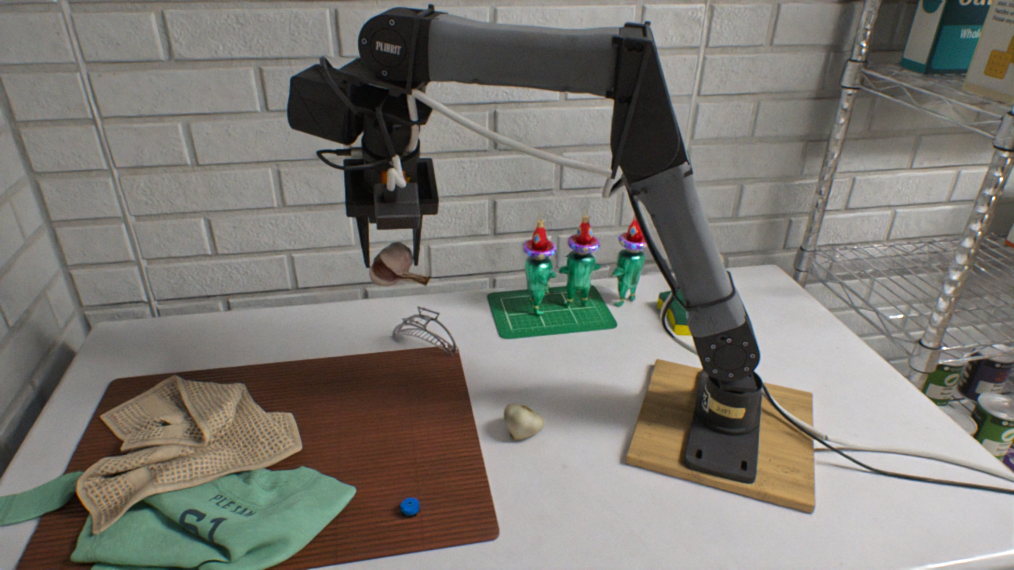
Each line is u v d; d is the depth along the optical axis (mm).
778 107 1155
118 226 1037
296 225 1092
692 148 1163
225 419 764
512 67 612
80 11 892
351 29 963
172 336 967
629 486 733
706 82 1107
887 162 1256
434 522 682
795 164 1219
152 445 743
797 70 1128
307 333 979
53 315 1020
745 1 1058
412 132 659
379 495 711
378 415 821
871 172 1266
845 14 1096
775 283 1128
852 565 650
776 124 1171
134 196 1020
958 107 1226
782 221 1276
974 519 701
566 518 694
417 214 653
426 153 1080
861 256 1357
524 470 751
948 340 1530
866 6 1043
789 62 1118
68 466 740
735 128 1160
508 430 807
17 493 712
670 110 594
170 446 741
